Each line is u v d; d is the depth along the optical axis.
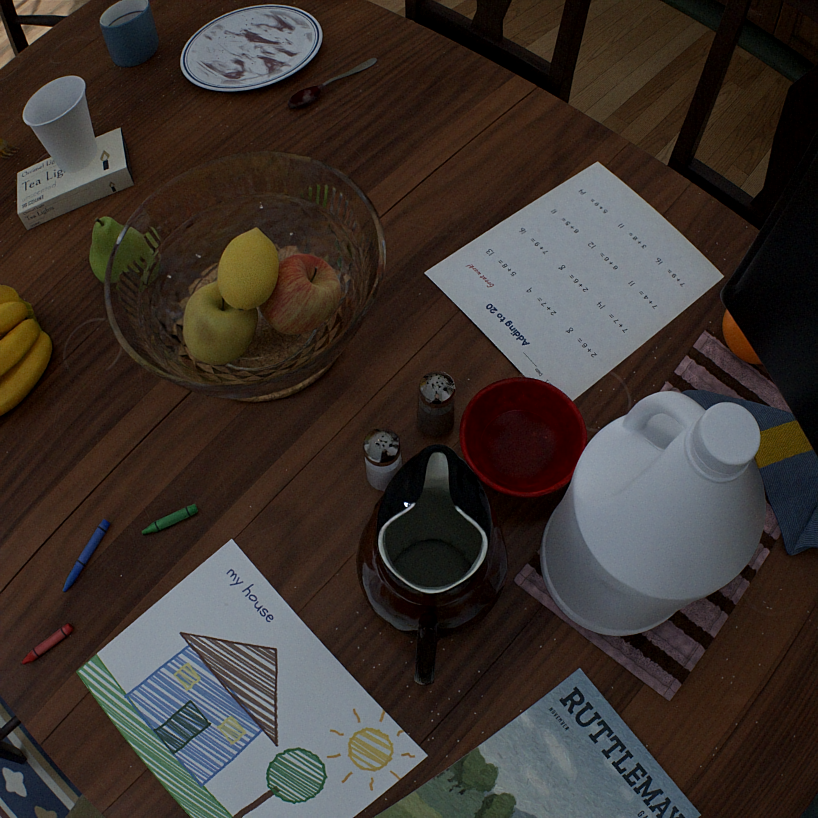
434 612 0.601
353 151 0.950
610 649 0.706
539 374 0.822
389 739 0.678
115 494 0.774
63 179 0.901
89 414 0.810
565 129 0.966
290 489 0.776
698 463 0.465
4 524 0.759
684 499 0.483
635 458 0.568
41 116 0.851
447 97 0.989
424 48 1.033
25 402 0.817
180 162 0.951
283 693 0.693
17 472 0.783
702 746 0.667
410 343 0.840
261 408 0.811
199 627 0.719
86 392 0.821
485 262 0.879
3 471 0.783
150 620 0.722
